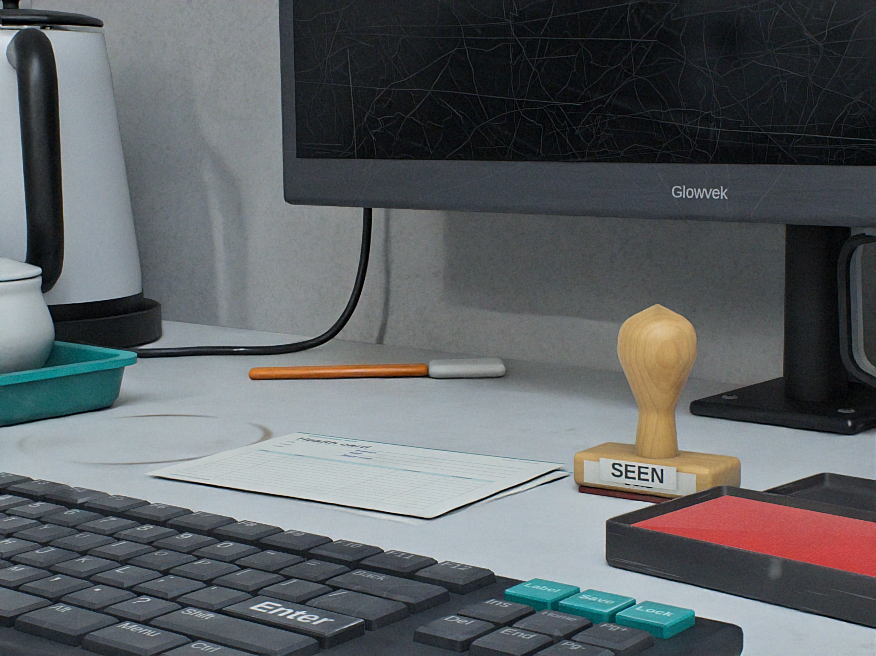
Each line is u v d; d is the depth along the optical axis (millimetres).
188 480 687
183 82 1196
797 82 697
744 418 807
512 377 952
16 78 1046
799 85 697
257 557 514
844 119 685
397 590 477
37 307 860
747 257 913
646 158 750
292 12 884
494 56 799
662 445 648
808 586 502
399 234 1078
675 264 944
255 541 541
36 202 989
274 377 951
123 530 555
